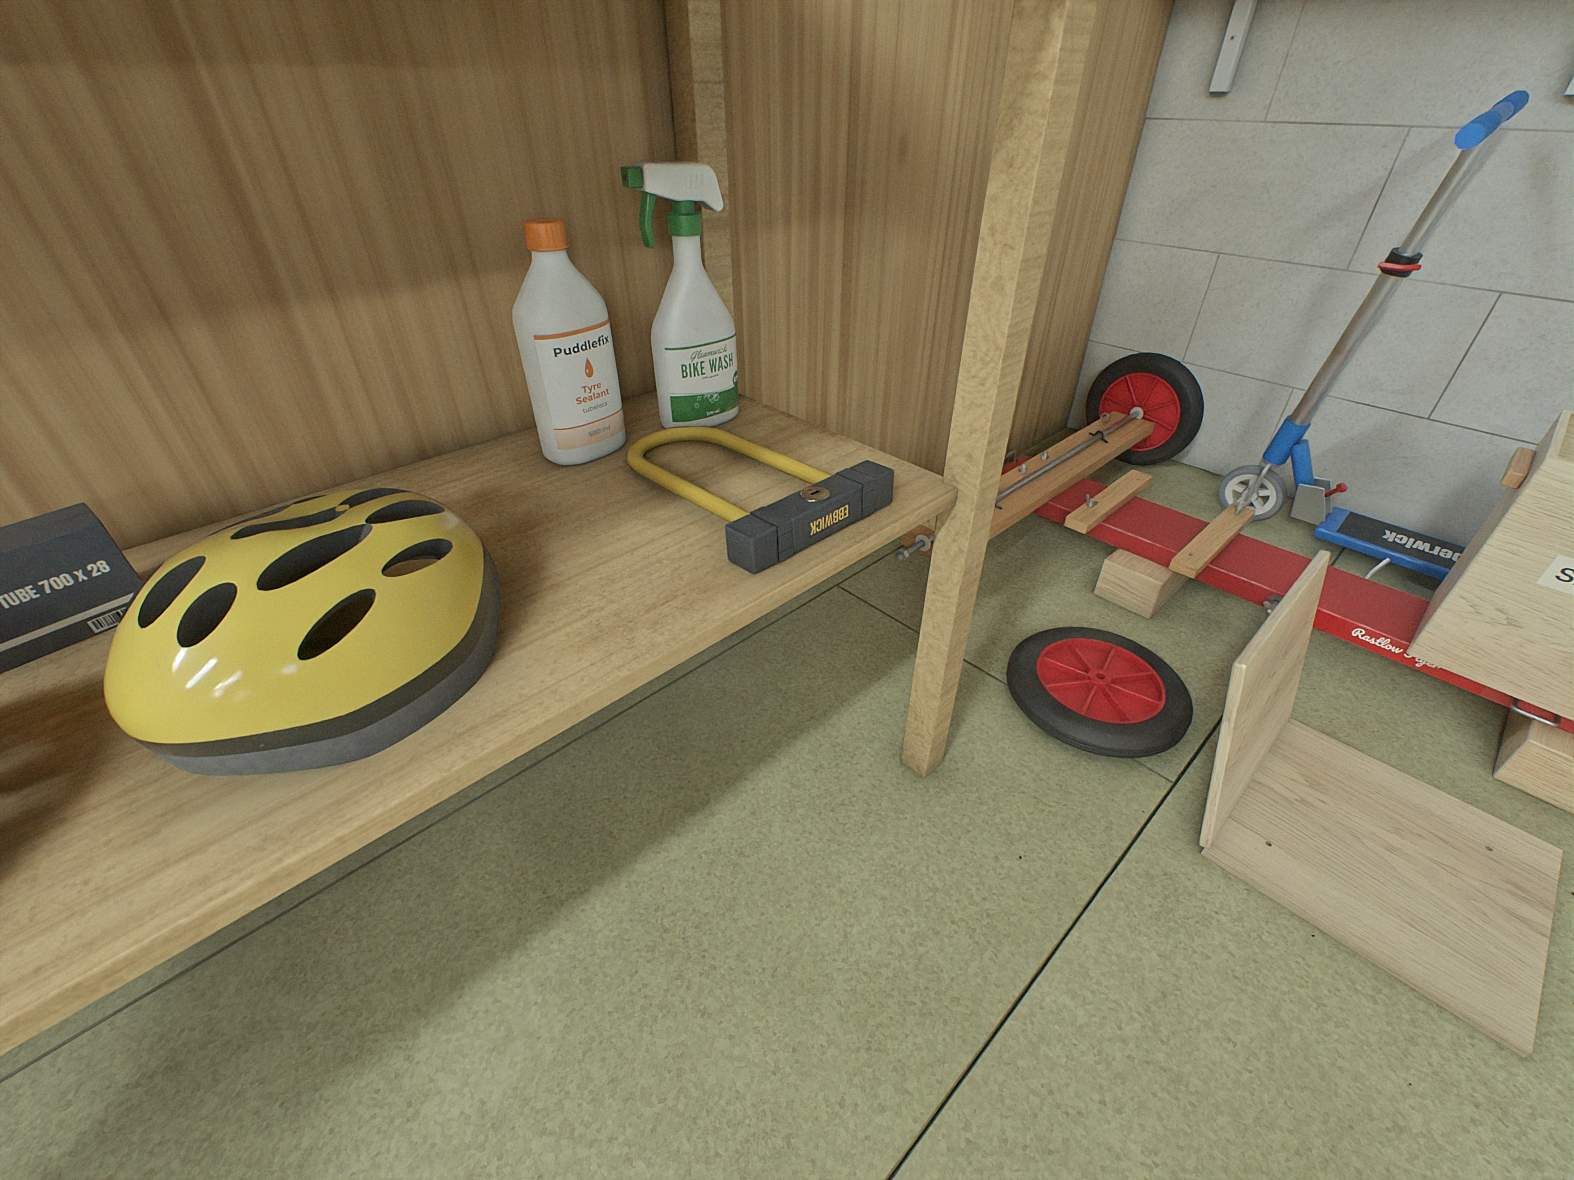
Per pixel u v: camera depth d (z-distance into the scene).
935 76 0.960
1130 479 1.281
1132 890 0.763
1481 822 0.818
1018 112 0.476
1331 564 1.284
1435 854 0.784
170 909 0.317
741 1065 0.627
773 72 0.787
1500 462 1.226
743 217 0.844
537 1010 0.664
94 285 0.492
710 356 0.716
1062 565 1.280
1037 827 0.828
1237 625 1.137
